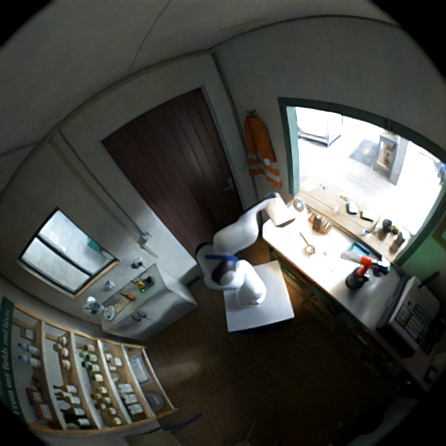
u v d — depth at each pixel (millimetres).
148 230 1482
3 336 283
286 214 727
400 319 412
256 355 1431
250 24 403
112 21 126
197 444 718
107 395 774
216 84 1059
